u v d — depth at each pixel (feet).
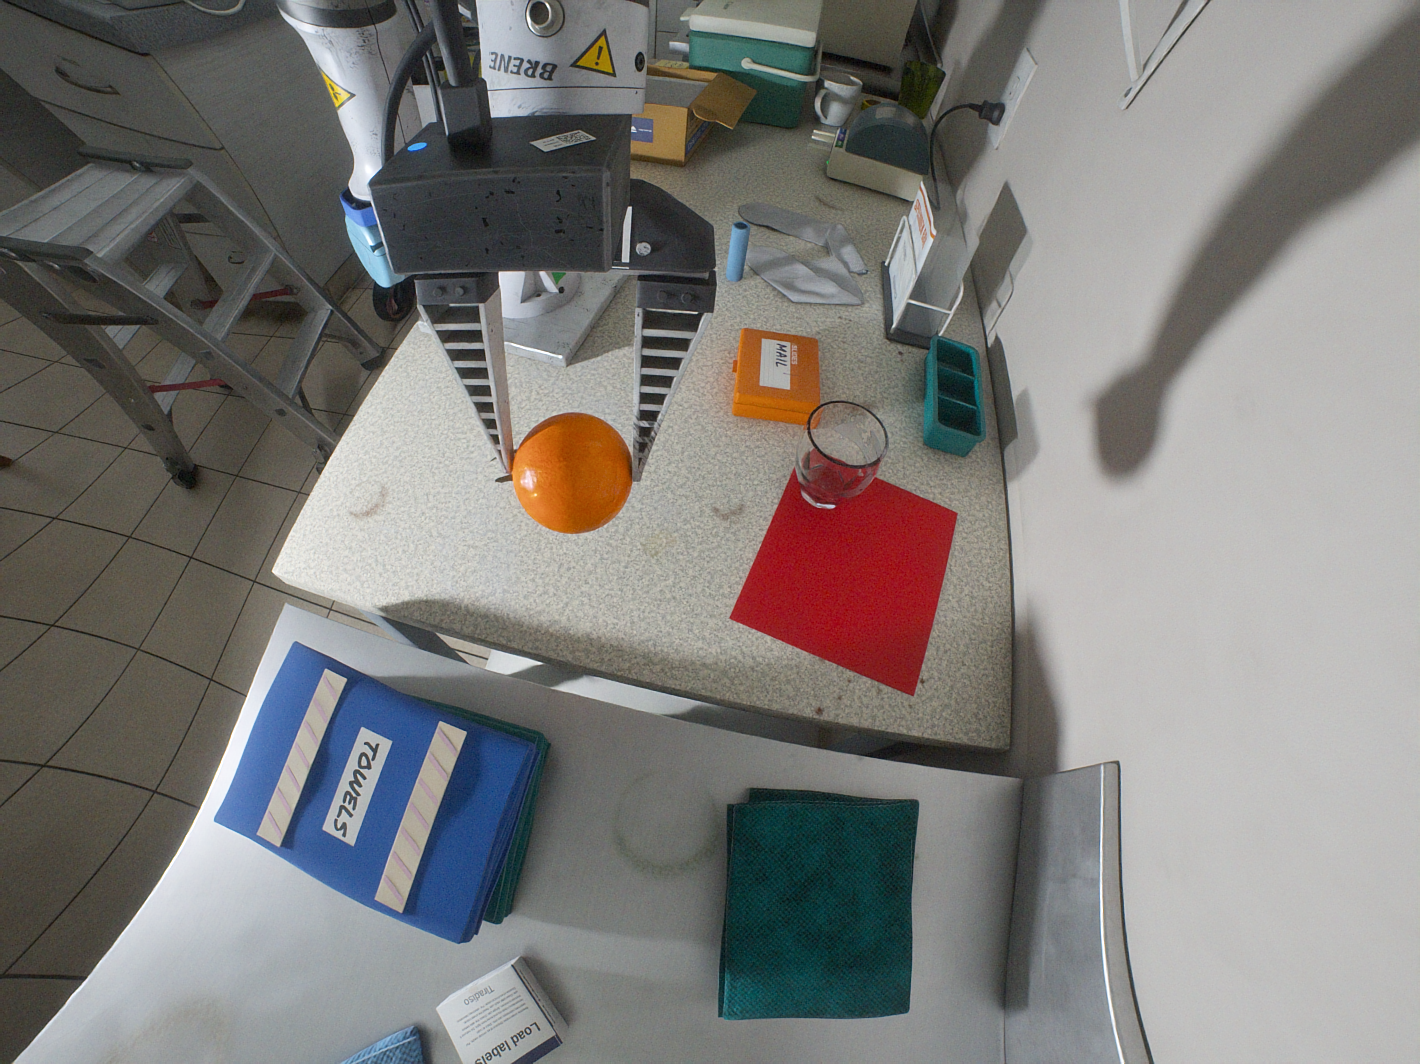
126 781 3.495
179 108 3.684
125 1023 0.932
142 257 5.536
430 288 0.724
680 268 0.700
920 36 4.135
